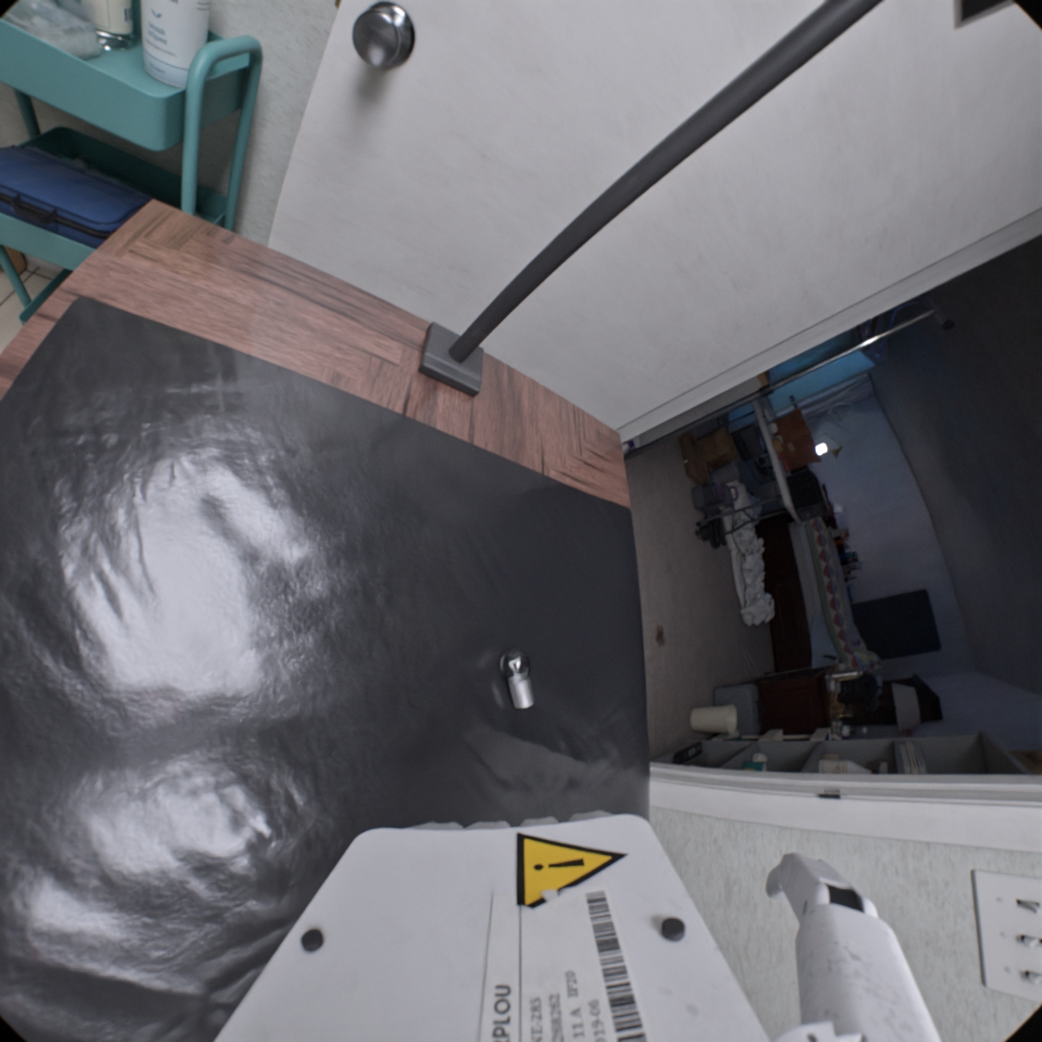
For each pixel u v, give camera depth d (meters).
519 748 0.253
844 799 0.396
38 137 0.296
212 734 0.139
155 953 0.084
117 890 0.086
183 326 0.179
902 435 4.322
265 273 0.227
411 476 0.267
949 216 0.343
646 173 0.163
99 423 0.137
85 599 0.118
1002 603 2.172
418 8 0.219
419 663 0.228
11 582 0.097
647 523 2.145
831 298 0.549
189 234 0.189
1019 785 0.249
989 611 2.507
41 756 0.087
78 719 0.102
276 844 0.137
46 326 0.122
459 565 0.272
